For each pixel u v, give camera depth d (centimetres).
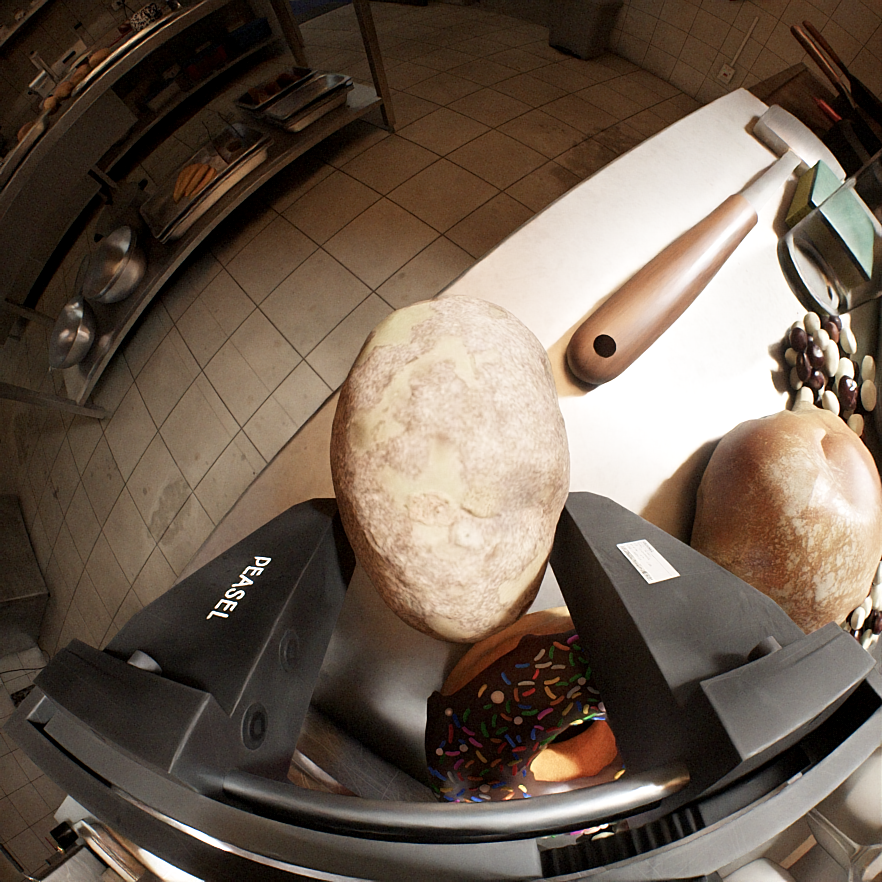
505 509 7.5
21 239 35.1
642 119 103.5
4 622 65.3
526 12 123.5
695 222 13.3
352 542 8.5
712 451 12.2
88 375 84.9
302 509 9.3
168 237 80.3
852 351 9.9
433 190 103.0
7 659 68.1
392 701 12.0
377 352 8.3
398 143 107.3
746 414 12.2
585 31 90.7
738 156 13.7
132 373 105.0
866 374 9.5
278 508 13.1
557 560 9.6
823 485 6.4
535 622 10.3
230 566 6.6
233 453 97.5
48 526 102.9
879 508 5.3
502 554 7.3
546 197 100.1
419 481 7.3
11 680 62.2
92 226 124.3
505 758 7.0
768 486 7.7
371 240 102.0
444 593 7.3
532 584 8.0
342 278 101.1
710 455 12.1
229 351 101.5
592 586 6.9
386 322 8.8
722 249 10.3
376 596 12.5
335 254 102.4
